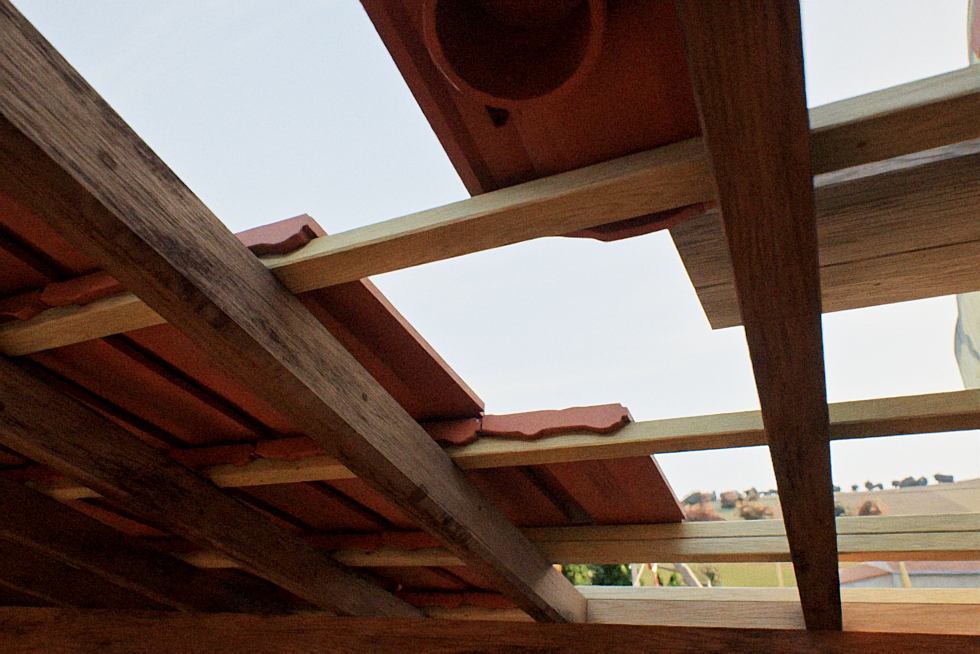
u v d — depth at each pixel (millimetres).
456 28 382
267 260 584
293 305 597
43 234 667
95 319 682
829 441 535
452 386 790
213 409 919
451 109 473
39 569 1534
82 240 454
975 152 492
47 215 438
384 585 1558
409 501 759
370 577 1496
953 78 378
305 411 614
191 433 1014
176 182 495
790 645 951
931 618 1008
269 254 590
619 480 911
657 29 390
